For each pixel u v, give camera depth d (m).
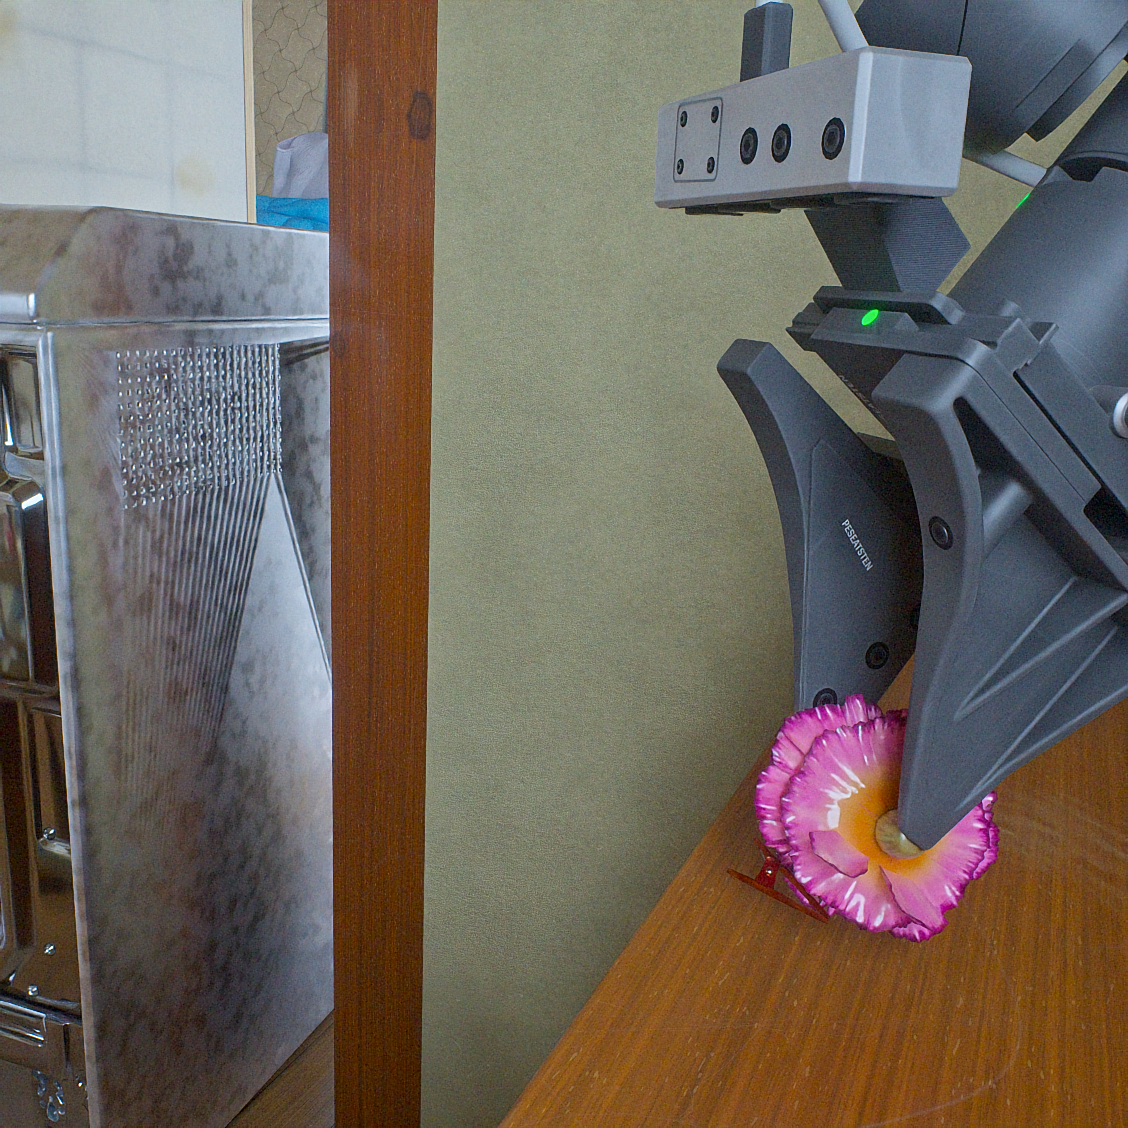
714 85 0.827
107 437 0.900
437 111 0.922
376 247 0.969
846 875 0.286
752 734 0.920
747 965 0.319
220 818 1.112
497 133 0.905
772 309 0.843
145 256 0.936
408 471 1.002
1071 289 0.261
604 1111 0.260
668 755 0.956
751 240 0.839
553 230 0.902
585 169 0.881
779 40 0.250
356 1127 1.197
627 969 0.314
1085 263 0.262
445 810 1.065
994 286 0.271
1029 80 0.269
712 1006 0.300
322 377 1.190
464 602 1.009
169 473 0.979
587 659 0.969
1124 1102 0.270
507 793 1.032
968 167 0.769
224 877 1.132
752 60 0.255
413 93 0.926
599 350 0.907
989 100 0.278
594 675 0.969
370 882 1.119
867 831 0.300
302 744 1.243
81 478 0.879
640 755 0.967
